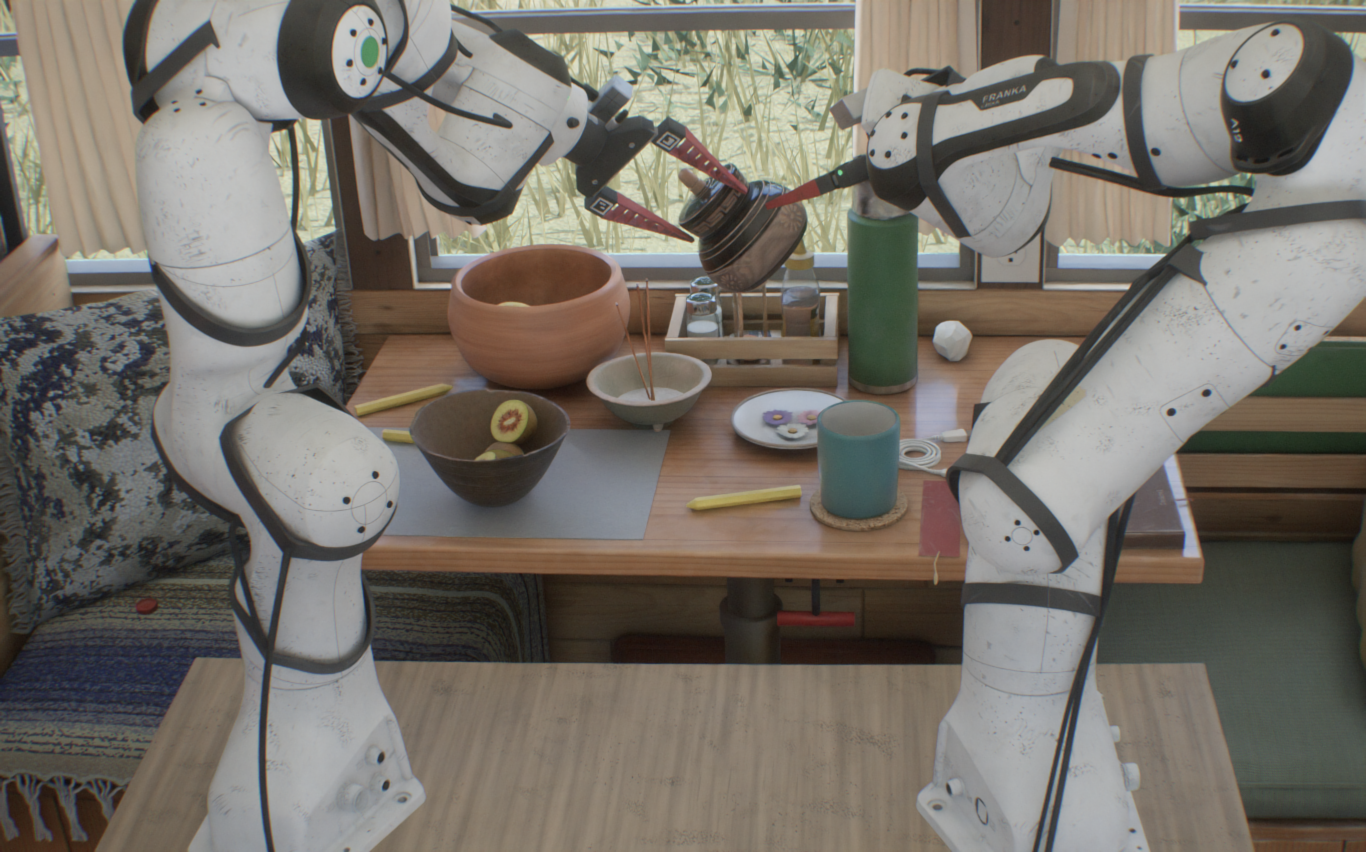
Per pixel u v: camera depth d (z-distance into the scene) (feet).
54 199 7.269
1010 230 5.226
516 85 5.436
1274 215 4.034
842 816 5.030
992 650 4.705
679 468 6.396
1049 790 4.631
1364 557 6.695
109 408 6.895
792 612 6.155
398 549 6.012
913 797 5.087
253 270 4.321
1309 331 4.085
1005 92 4.879
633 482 6.315
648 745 5.362
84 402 6.846
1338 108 4.005
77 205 7.298
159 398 4.838
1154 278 4.311
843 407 6.059
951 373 6.964
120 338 6.889
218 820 4.897
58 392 6.798
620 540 5.980
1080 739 4.743
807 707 5.492
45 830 6.678
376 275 7.429
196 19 4.282
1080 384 4.273
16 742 6.487
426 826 5.069
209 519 7.262
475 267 7.076
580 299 6.705
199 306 4.330
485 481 5.969
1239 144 4.127
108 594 7.199
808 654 7.951
